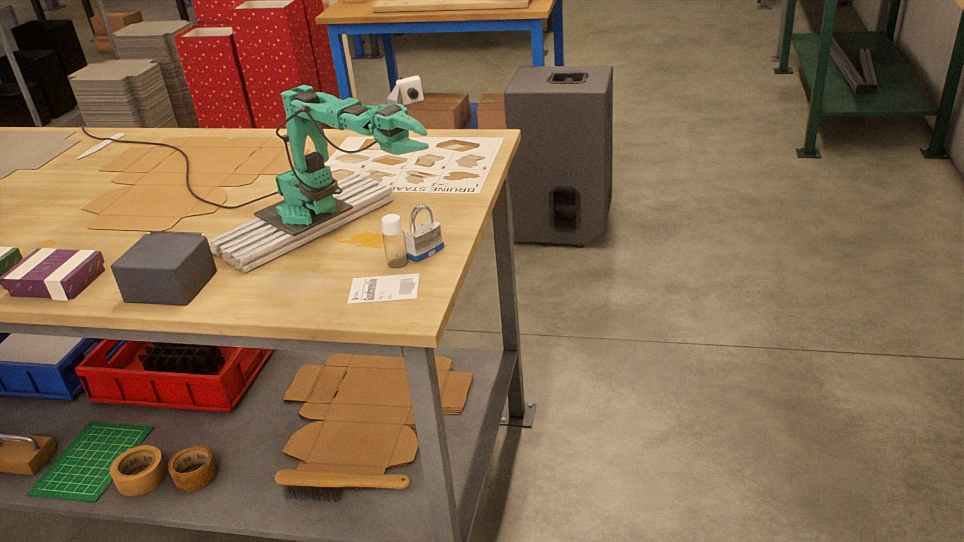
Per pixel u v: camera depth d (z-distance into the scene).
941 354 2.376
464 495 1.738
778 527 1.906
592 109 2.732
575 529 1.947
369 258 1.434
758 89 4.263
